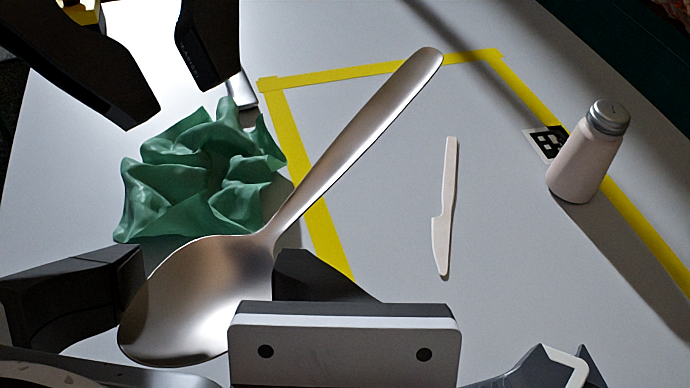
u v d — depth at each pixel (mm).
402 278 422
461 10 757
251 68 621
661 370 369
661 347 383
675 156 549
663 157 547
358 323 86
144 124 541
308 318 87
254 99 555
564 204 488
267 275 169
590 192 472
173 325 154
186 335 152
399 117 568
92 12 615
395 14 735
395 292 413
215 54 153
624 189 507
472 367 370
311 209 469
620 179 517
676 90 792
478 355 377
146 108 140
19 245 425
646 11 816
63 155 504
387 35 691
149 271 415
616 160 538
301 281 130
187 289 165
